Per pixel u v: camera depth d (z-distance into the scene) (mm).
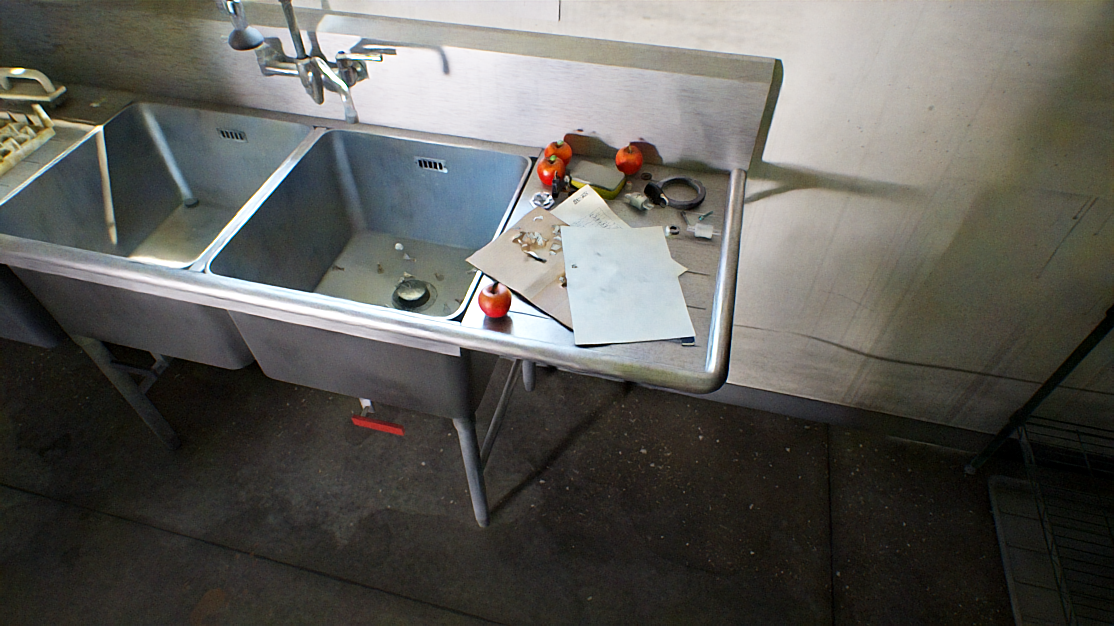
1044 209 1373
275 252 1473
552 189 1383
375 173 1658
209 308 1353
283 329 1314
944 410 1886
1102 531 1800
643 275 1227
